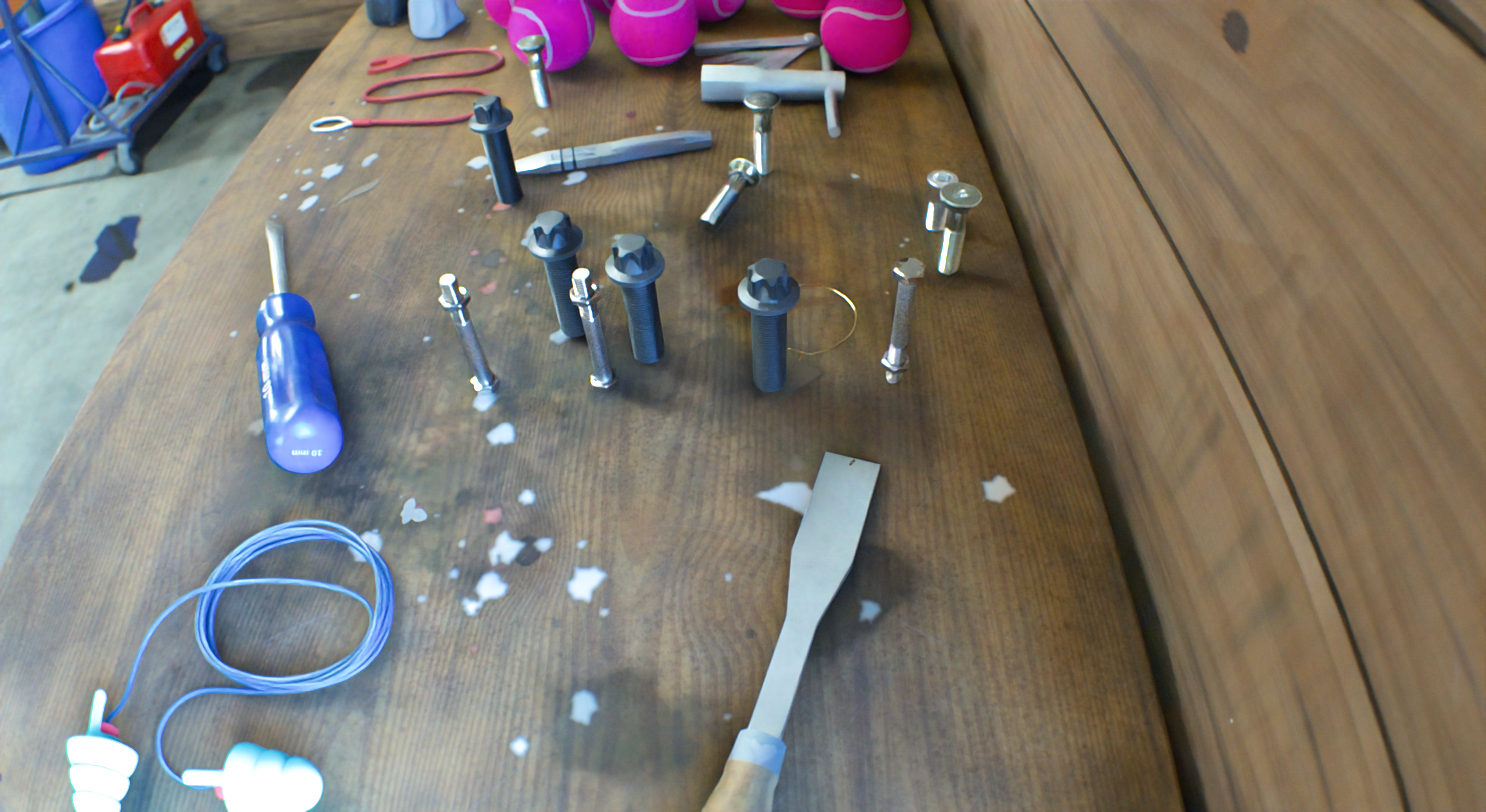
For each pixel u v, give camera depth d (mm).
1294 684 221
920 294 441
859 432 381
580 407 395
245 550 333
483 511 357
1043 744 283
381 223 500
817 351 415
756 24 667
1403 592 175
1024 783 274
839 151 534
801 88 563
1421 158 165
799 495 359
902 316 364
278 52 2705
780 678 293
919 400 393
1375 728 184
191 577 334
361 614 324
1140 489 339
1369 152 185
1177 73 288
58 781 266
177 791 270
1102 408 381
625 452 377
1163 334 315
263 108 2441
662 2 569
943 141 541
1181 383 301
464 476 370
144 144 2369
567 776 281
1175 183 298
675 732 290
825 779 279
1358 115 187
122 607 323
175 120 2457
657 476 368
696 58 628
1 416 1583
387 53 669
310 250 486
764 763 264
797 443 378
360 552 336
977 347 415
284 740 287
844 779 279
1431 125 159
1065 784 273
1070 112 403
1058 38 411
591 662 311
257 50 2690
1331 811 194
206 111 2474
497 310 442
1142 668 300
